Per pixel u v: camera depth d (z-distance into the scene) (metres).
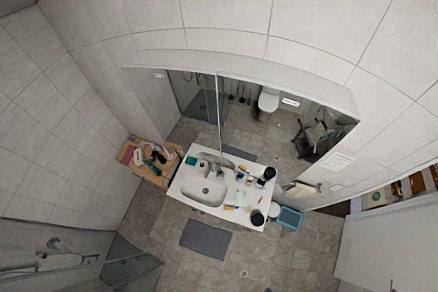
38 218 0.614
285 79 0.363
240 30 0.367
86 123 1.037
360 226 1.339
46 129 0.657
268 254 1.622
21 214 0.475
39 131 0.602
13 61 0.306
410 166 0.429
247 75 0.368
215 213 1.163
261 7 0.285
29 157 0.547
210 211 1.172
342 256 1.383
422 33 0.120
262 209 1.170
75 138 0.953
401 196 0.921
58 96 0.690
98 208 1.358
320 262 1.477
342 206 1.864
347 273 1.123
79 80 0.827
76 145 0.978
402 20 0.133
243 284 1.426
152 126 1.211
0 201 0.341
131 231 1.753
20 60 0.340
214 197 1.360
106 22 0.411
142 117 1.131
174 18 0.376
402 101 0.273
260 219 1.050
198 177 1.438
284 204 1.829
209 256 1.622
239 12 0.316
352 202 1.830
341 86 0.366
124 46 0.528
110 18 0.392
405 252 0.582
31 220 0.550
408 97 0.250
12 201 0.419
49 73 0.556
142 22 0.404
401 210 0.831
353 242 1.325
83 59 0.674
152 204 1.982
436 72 0.147
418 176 0.770
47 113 0.637
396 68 0.222
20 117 0.441
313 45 0.319
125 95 0.919
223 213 1.163
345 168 0.714
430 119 0.235
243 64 0.401
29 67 0.407
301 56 0.364
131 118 1.239
